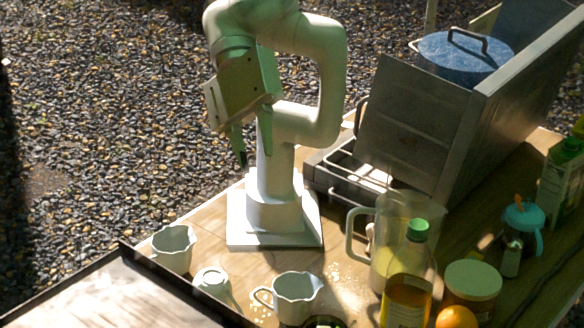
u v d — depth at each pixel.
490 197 1.977
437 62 1.974
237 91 1.319
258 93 1.283
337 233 1.837
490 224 1.888
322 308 1.635
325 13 4.770
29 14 4.593
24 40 4.315
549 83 1.956
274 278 1.703
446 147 1.683
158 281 1.495
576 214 1.934
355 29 4.610
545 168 1.820
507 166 2.094
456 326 1.513
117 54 4.220
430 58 1.990
